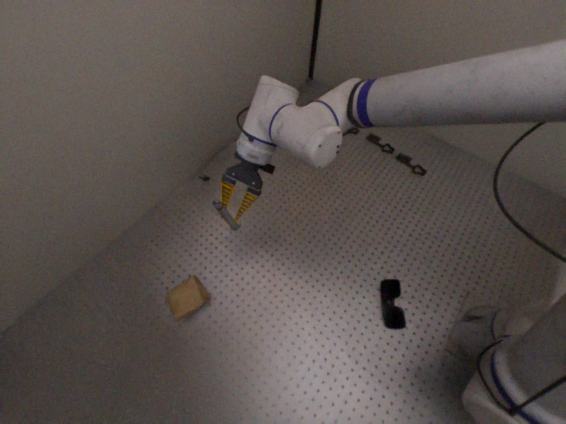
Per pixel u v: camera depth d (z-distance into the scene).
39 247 0.745
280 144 0.598
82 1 0.532
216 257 0.930
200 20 0.754
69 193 0.728
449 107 0.415
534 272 0.899
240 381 0.738
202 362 0.770
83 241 0.851
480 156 1.149
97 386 0.730
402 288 0.870
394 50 1.075
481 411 0.538
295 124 0.551
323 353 0.774
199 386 0.732
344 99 0.578
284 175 1.101
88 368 0.751
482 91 0.372
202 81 0.877
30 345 0.780
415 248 0.941
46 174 0.655
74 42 0.558
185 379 0.740
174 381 0.737
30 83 0.538
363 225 0.986
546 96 0.323
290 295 0.856
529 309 0.610
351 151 1.170
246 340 0.790
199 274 0.892
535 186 1.080
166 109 0.826
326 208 1.022
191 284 0.854
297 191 1.061
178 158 0.983
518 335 0.510
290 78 1.285
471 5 0.843
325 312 0.831
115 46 0.622
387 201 1.040
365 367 0.757
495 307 0.779
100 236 0.894
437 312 0.833
